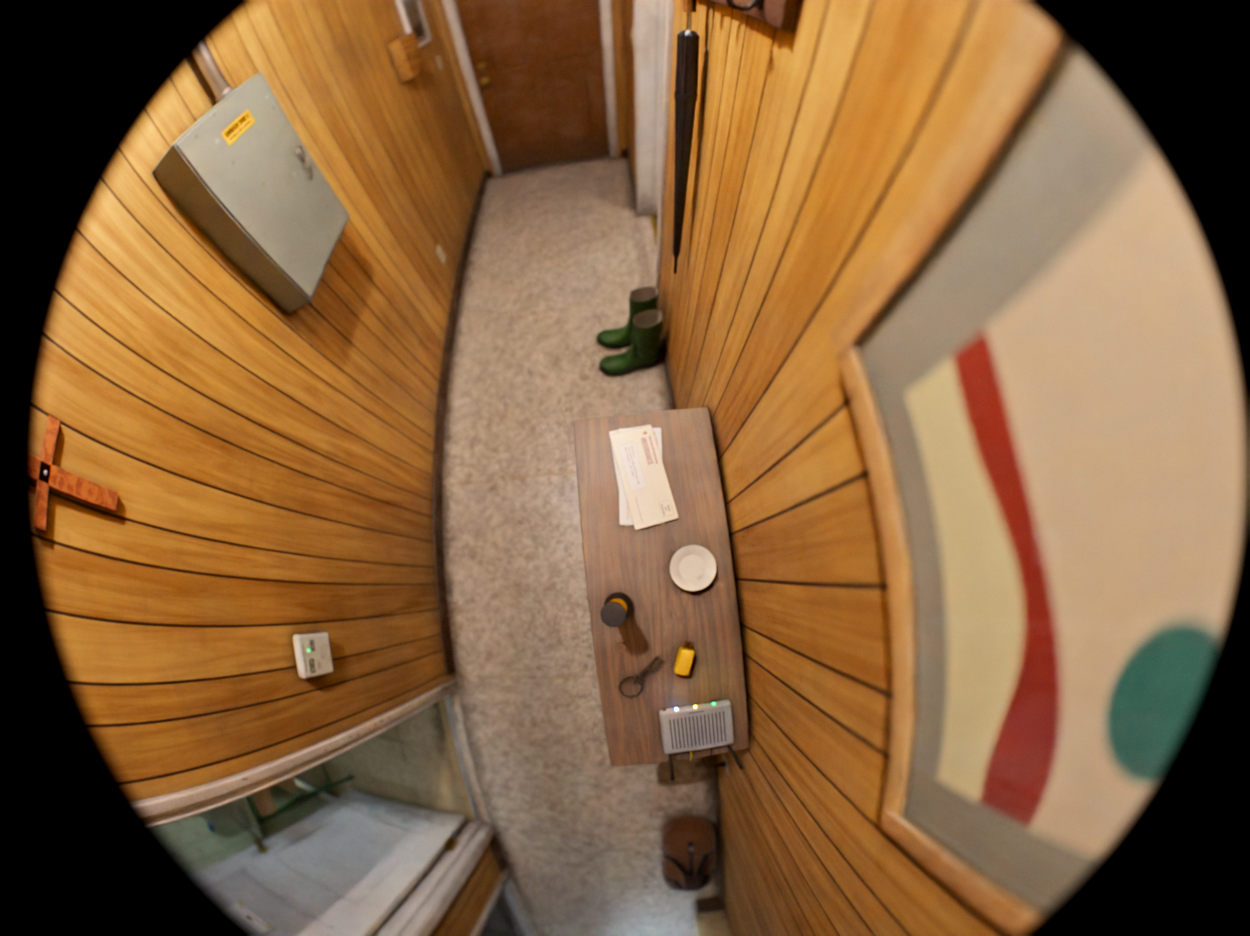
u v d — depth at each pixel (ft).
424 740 4.551
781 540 1.954
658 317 5.167
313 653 2.215
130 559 0.662
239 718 1.195
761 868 1.964
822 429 1.394
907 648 0.765
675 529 3.020
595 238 6.964
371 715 2.796
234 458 1.781
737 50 1.077
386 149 3.308
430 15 2.633
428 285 5.326
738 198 1.762
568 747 4.636
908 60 0.354
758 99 1.137
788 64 0.802
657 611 2.856
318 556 2.712
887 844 0.668
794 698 1.756
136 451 0.797
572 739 4.674
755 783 2.420
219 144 0.659
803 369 1.484
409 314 4.775
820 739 1.386
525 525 5.510
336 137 2.227
